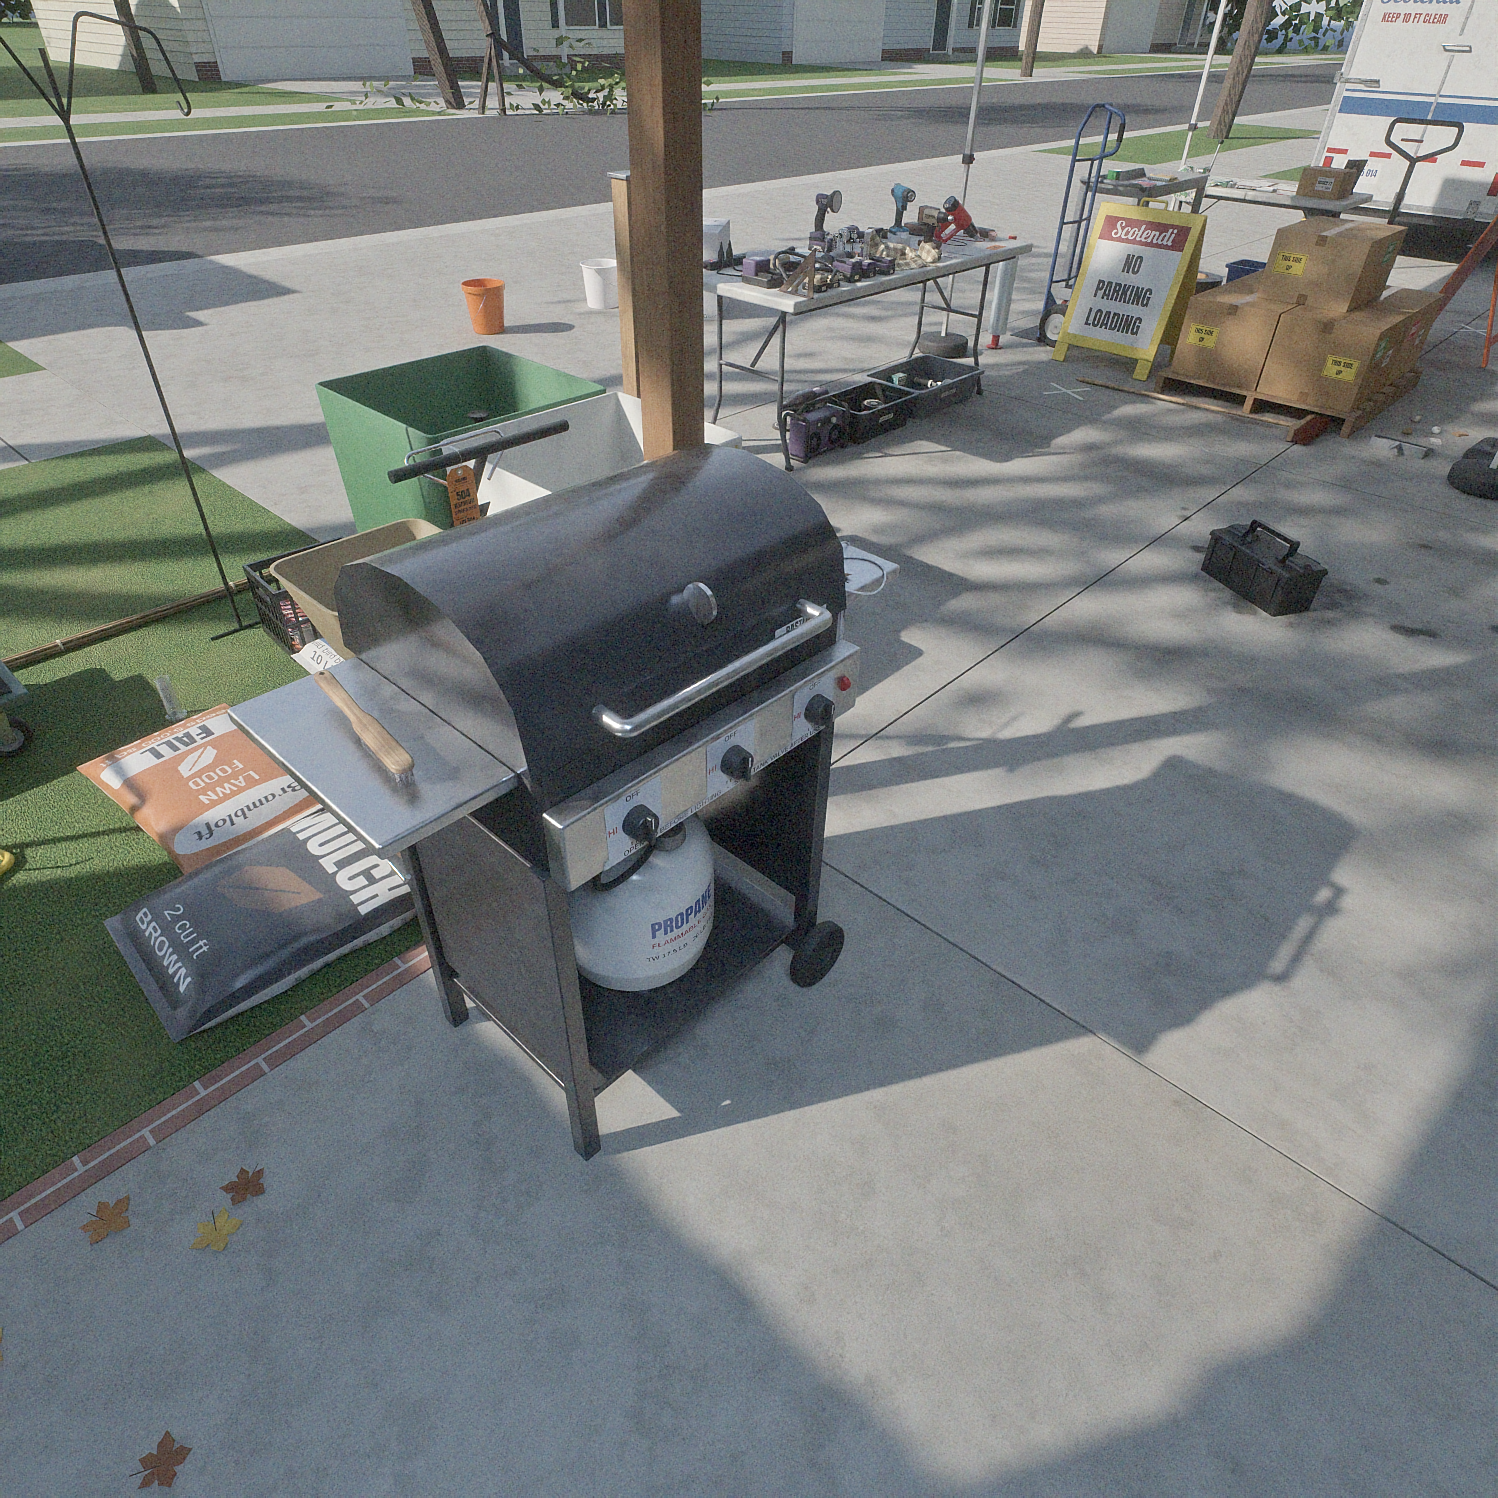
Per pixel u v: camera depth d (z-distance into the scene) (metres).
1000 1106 1.878
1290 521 4.065
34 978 2.075
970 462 4.519
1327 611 3.459
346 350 5.730
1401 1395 1.498
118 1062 1.917
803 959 2.005
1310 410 4.923
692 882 1.731
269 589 2.942
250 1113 1.836
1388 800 2.633
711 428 3.054
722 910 2.064
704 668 1.387
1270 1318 1.583
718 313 4.264
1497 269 5.653
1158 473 4.457
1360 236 4.811
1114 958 2.176
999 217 9.764
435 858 1.645
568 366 5.567
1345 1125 1.860
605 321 6.353
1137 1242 1.676
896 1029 2.014
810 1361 1.520
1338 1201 1.741
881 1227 1.688
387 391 3.489
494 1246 1.650
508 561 1.274
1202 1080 1.932
